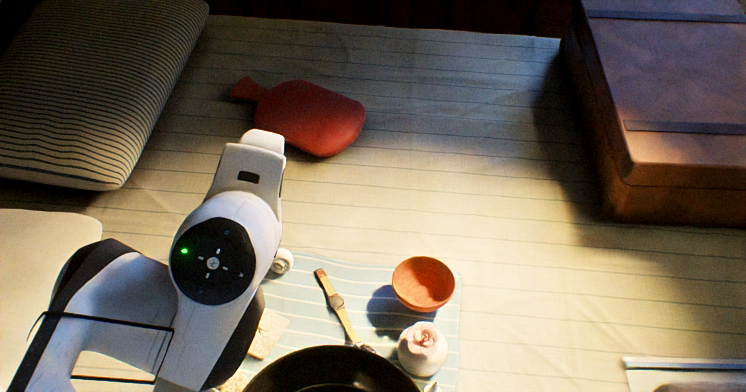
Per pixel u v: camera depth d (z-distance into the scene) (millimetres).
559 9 3143
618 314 1405
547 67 1919
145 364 647
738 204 1497
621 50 1666
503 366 1325
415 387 1183
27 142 1514
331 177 1631
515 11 3125
